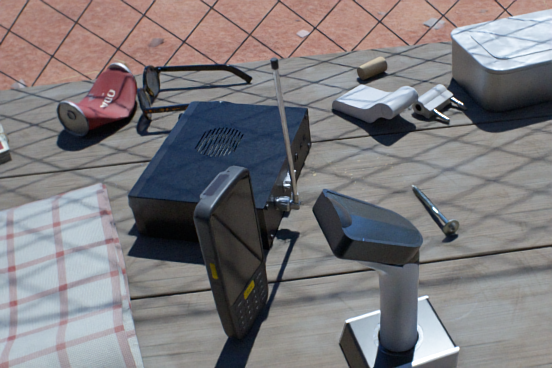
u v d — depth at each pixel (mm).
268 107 811
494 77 842
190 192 691
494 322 612
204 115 804
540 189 755
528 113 875
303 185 780
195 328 623
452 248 689
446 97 887
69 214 738
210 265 539
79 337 574
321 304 639
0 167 836
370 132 857
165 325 627
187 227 702
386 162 807
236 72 962
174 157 740
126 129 890
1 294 652
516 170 784
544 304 626
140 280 674
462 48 884
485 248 687
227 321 581
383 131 858
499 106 868
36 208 749
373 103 867
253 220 581
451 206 740
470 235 703
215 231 522
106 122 875
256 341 608
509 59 851
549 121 858
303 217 737
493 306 627
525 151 811
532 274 656
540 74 858
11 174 824
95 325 588
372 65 954
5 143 853
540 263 667
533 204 736
